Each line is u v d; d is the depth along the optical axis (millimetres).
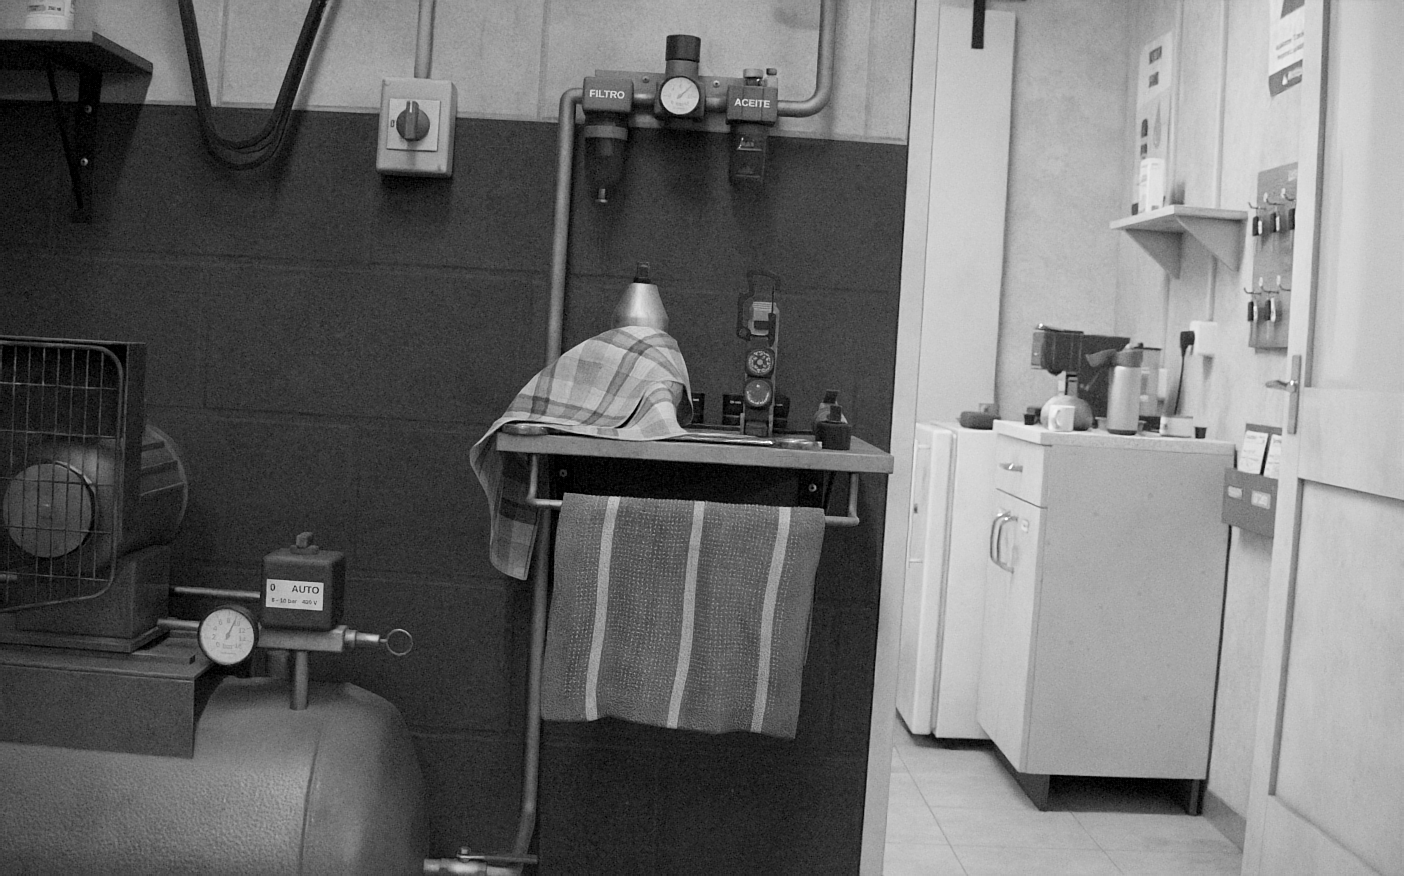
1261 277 3925
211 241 2311
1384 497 2916
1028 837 3884
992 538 4428
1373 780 2868
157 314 2314
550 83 2311
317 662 2340
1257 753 3423
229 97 2302
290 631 1957
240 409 2323
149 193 2306
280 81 2303
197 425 2322
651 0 2308
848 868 2369
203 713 1955
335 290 2318
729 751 2359
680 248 2325
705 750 2358
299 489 2329
